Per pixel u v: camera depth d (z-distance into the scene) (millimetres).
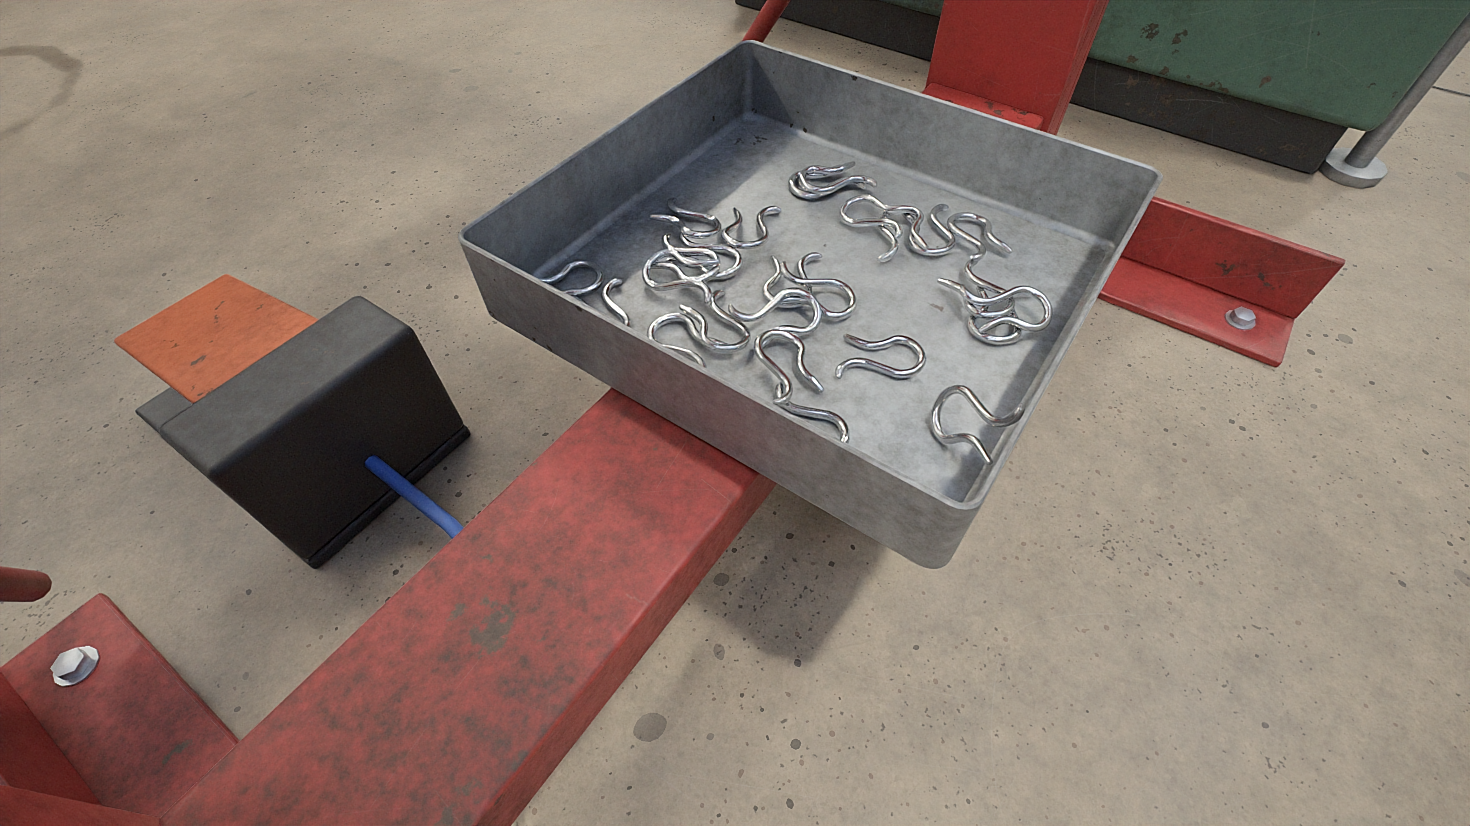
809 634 439
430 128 804
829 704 413
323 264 659
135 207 715
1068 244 449
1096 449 524
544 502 338
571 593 309
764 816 378
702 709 412
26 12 998
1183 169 745
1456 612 445
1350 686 418
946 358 389
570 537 326
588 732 405
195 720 402
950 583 459
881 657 430
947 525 278
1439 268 646
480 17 980
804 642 436
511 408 551
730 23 964
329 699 282
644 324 407
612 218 467
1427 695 414
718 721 408
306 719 277
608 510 335
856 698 415
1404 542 476
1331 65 653
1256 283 594
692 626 443
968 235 440
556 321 362
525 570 316
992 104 561
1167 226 605
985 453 326
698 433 352
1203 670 424
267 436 391
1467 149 765
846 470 294
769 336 385
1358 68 644
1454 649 431
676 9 992
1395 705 411
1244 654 430
